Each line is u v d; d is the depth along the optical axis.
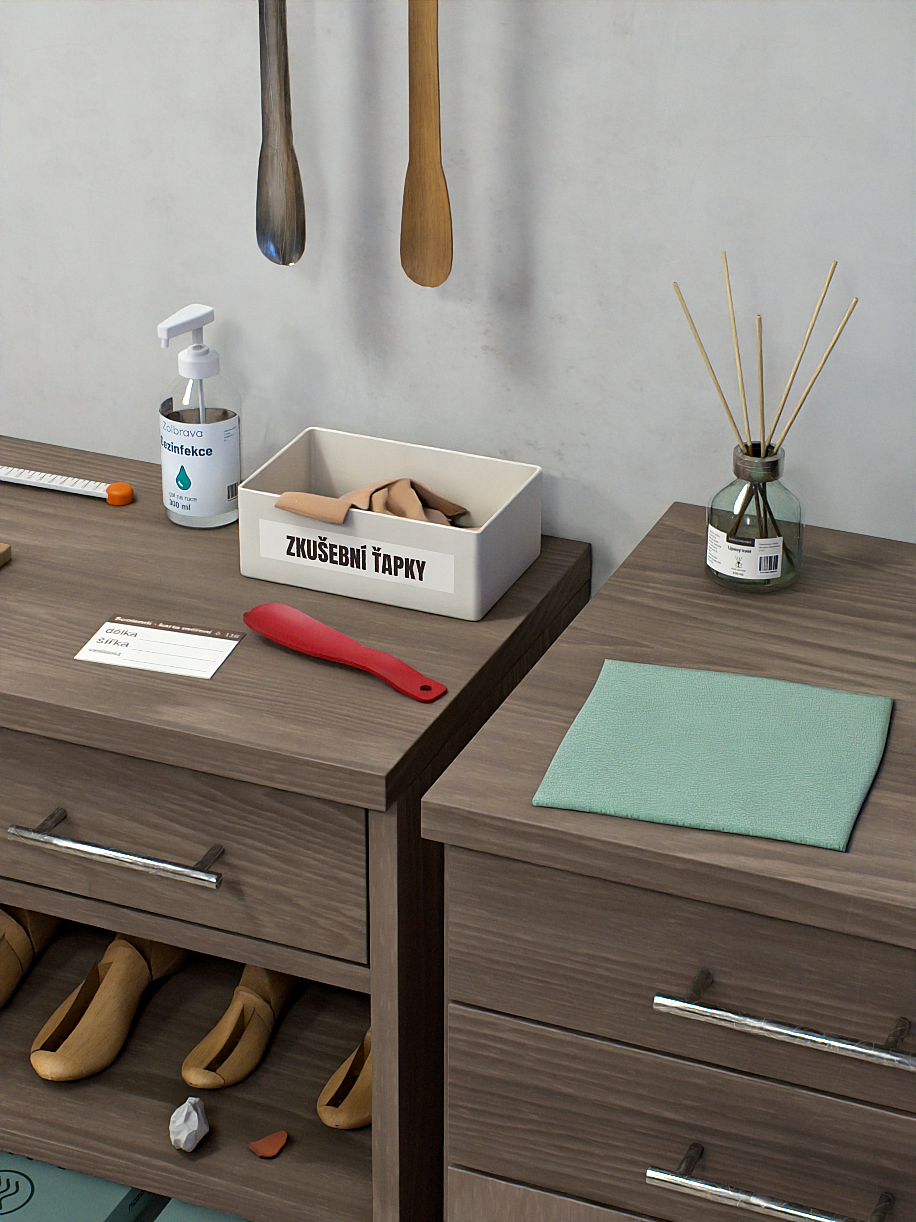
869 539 2.187
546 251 2.206
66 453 2.447
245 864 2.077
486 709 2.136
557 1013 1.902
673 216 2.153
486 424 2.291
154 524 2.323
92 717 2.052
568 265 2.204
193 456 2.281
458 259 2.239
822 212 2.105
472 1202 2.001
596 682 1.977
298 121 2.243
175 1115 2.257
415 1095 2.146
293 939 2.089
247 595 2.212
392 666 2.094
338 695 2.071
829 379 2.158
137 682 2.088
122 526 2.320
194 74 2.262
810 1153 1.869
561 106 2.151
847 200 2.094
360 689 2.079
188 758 2.033
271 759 2.004
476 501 2.277
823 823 1.813
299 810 2.037
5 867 2.171
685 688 1.970
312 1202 2.213
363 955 2.070
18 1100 2.326
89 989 2.416
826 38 2.049
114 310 2.385
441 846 2.100
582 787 1.852
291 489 2.296
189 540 2.297
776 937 1.808
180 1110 2.263
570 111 2.150
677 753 1.894
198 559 2.267
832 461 2.186
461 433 2.303
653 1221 1.945
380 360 2.305
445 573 2.162
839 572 2.137
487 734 1.920
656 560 2.154
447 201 2.156
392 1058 2.100
